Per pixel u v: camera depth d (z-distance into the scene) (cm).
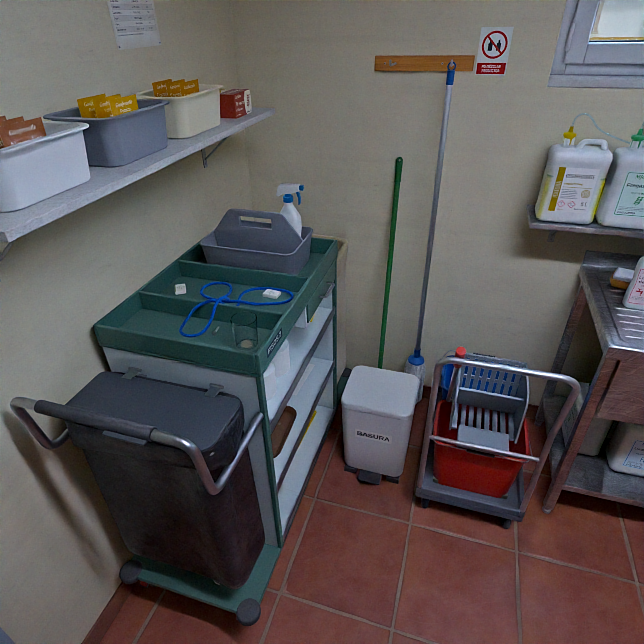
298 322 155.9
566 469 180.1
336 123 191.7
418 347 226.1
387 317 236.0
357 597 170.4
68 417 100.2
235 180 204.6
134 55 134.9
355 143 193.7
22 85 103.5
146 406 119.0
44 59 107.7
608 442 202.2
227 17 178.7
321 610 167.0
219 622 164.5
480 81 168.3
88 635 154.0
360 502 203.3
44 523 129.1
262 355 119.3
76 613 147.5
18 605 124.7
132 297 143.3
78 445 119.6
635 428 176.3
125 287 146.3
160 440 94.7
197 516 129.9
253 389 124.6
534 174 179.5
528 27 155.7
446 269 212.0
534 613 164.5
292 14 174.9
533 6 152.4
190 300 140.5
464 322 224.1
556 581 173.4
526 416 242.2
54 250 118.5
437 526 193.0
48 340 120.9
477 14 158.0
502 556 181.8
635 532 188.7
